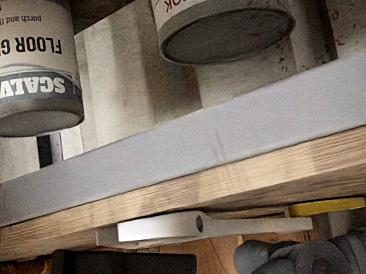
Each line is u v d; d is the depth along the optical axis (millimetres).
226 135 203
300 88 185
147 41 1218
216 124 206
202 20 579
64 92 818
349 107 174
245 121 198
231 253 526
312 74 182
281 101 189
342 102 175
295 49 989
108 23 1307
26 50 799
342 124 175
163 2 607
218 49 678
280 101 190
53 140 1060
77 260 471
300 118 185
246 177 202
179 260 485
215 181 211
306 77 184
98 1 905
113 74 1288
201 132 211
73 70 852
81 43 1398
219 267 532
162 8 609
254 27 627
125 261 478
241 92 1057
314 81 182
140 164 230
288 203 384
